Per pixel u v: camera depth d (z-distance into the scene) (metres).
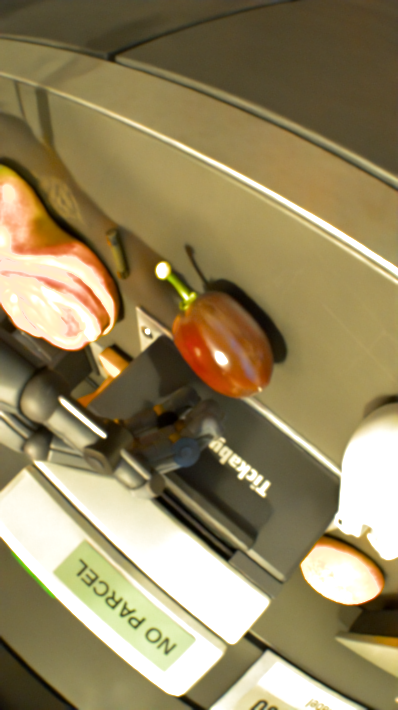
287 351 0.189
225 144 0.146
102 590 0.197
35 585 0.420
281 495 0.224
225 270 0.180
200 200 0.159
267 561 0.208
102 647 0.391
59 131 0.190
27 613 0.404
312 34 0.206
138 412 0.241
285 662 0.381
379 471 0.138
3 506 0.212
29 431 0.156
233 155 0.143
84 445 0.149
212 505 0.211
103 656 0.386
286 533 0.215
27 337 0.411
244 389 0.175
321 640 0.396
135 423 0.206
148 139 0.153
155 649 0.185
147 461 0.170
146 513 0.217
